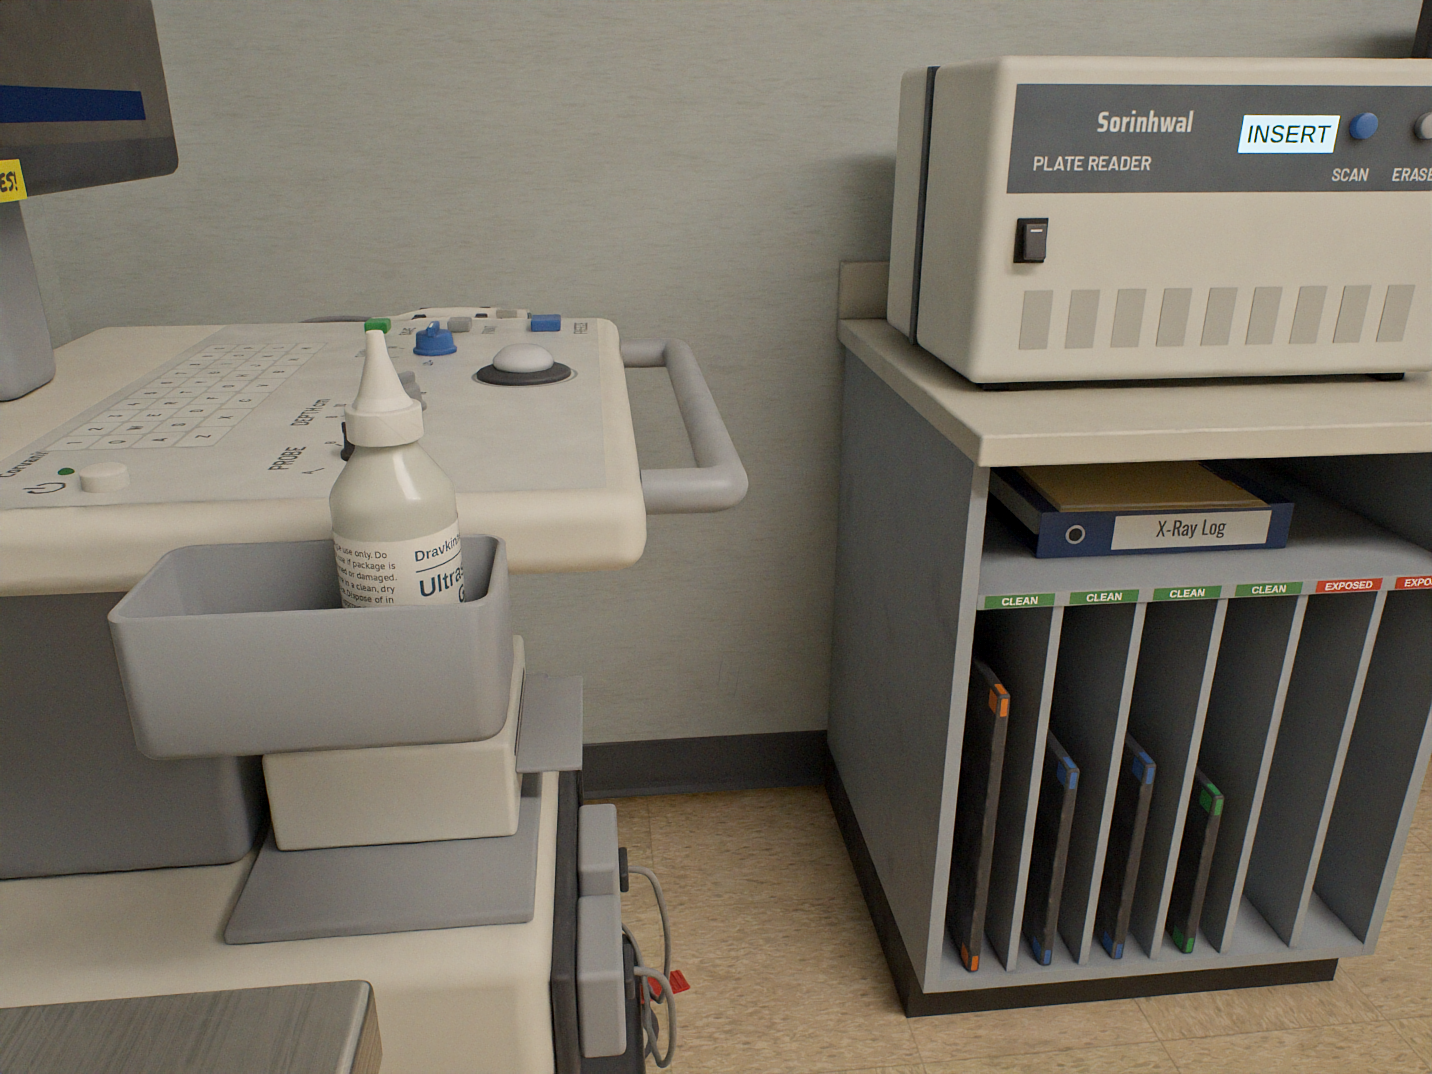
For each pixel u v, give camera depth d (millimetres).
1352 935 1366
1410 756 1260
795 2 1414
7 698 721
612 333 952
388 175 1435
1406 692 1262
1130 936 1364
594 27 1398
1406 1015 1384
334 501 462
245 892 751
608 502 545
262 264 1458
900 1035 1352
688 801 1808
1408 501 1247
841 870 1645
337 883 760
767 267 1535
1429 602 1222
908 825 1333
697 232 1507
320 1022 279
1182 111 1050
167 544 521
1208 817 1263
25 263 721
